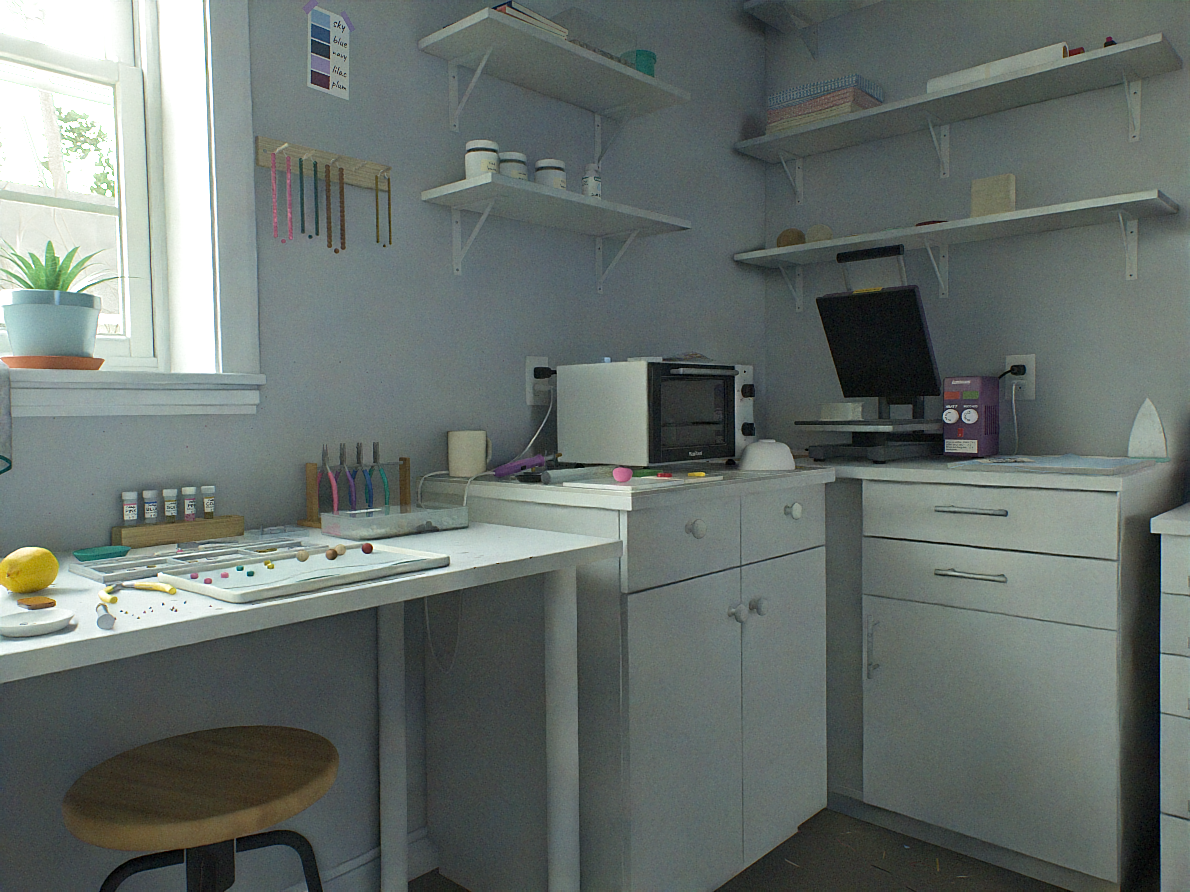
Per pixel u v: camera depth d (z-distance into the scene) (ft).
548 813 4.517
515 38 5.726
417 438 5.956
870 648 6.233
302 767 3.698
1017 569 5.686
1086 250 7.123
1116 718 5.348
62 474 4.404
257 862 5.188
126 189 5.184
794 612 6.030
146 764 3.770
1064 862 5.574
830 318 7.249
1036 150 7.346
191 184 5.054
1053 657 5.565
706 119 8.312
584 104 6.974
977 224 6.983
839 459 7.213
